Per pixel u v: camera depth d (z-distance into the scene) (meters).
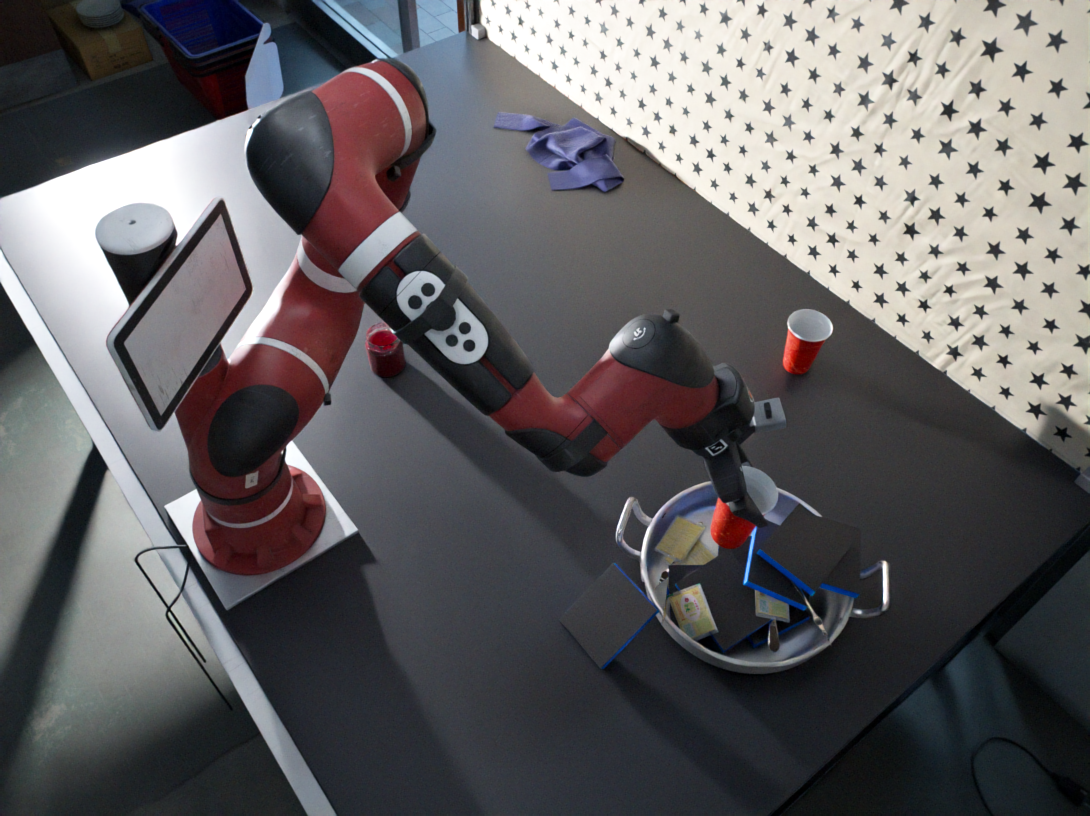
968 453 1.580
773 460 1.562
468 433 1.586
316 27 3.733
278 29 3.768
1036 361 1.522
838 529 1.387
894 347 1.734
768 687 1.309
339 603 1.378
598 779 1.225
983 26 1.325
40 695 2.003
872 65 1.504
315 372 1.199
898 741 1.976
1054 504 1.517
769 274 1.855
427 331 0.888
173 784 1.891
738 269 1.863
